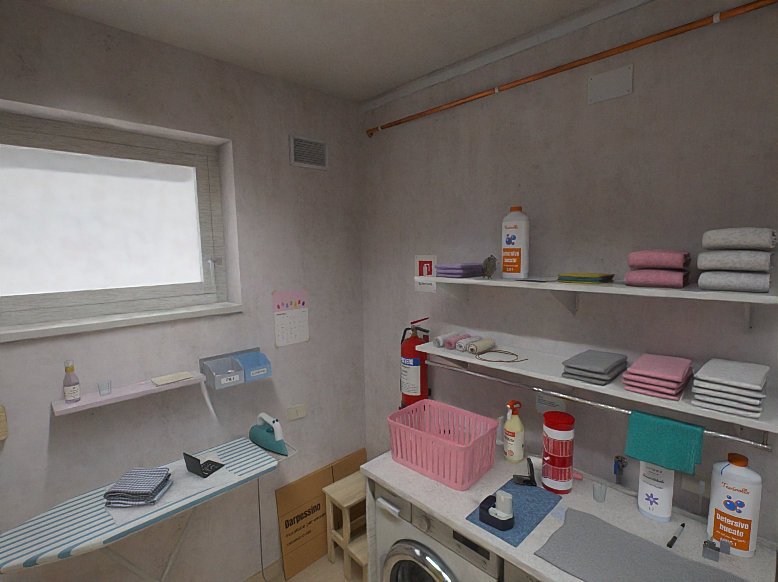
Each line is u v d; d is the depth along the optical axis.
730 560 1.159
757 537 1.220
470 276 1.711
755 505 1.144
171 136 1.825
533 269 1.717
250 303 2.022
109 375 1.620
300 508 2.275
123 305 1.781
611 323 1.516
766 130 1.168
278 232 2.104
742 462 1.156
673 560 1.156
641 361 1.317
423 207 2.122
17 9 1.359
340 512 2.465
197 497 1.501
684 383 1.230
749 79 1.183
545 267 1.678
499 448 1.818
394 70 1.974
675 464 1.206
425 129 2.063
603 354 1.476
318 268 2.297
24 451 1.452
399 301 2.316
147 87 1.641
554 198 1.625
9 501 1.433
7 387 1.408
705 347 1.318
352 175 2.423
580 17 1.478
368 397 2.602
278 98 2.050
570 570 1.127
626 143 1.425
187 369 1.830
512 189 1.751
